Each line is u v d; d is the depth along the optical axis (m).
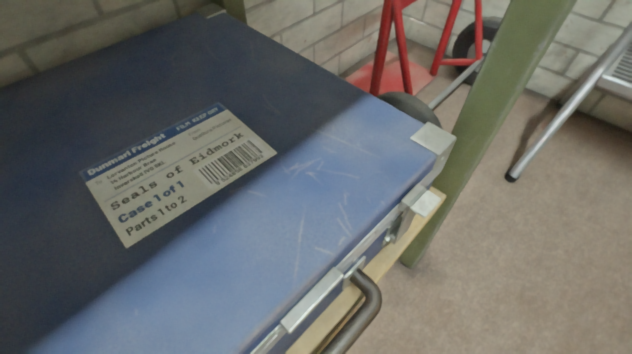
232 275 0.241
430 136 0.331
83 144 0.321
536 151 0.731
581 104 0.921
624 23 0.764
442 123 0.895
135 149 0.317
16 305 0.226
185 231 0.263
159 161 0.308
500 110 0.319
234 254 0.251
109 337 0.214
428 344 0.554
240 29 0.461
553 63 0.907
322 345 0.325
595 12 0.786
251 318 0.223
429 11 1.053
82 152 0.314
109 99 0.363
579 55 0.857
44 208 0.275
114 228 0.263
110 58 0.413
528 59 0.276
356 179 0.298
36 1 0.406
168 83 0.383
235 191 0.288
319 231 0.265
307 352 0.321
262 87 0.380
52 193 0.284
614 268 0.643
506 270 0.637
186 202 0.280
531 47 0.269
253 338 0.218
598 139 0.864
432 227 0.502
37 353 0.208
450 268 0.638
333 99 0.368
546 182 0.773
